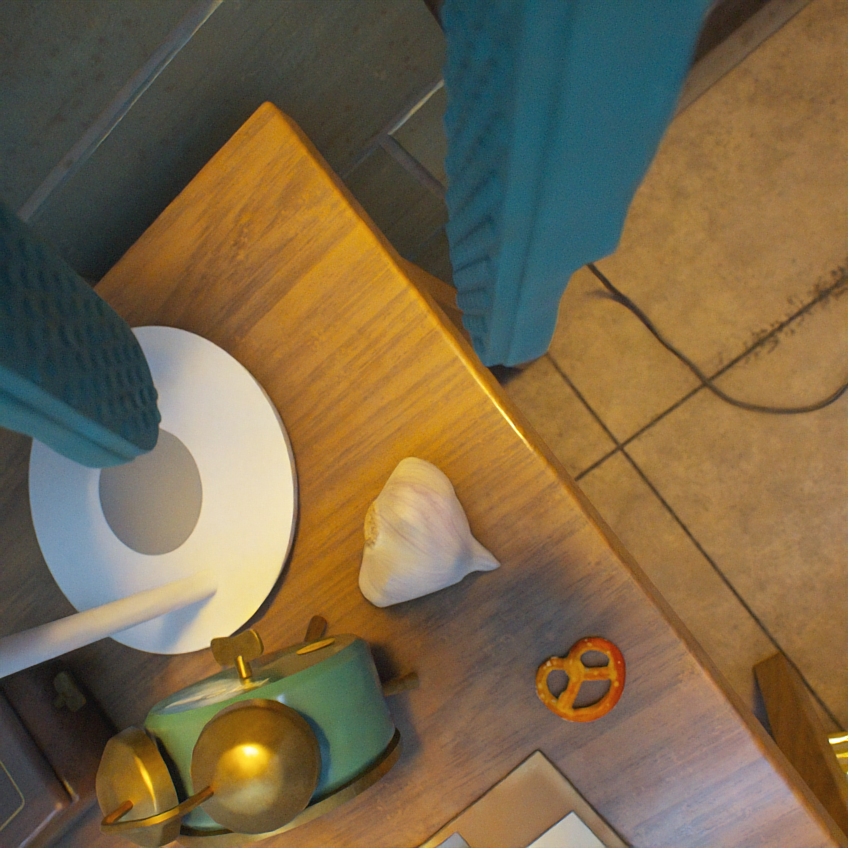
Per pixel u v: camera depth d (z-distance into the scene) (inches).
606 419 41.99
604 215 3.02
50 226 15.82
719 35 38.26
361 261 14.66
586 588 13.13
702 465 40.15
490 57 2.42
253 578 14.91
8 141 13.33
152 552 15.80
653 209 40.95
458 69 2.99
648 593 12.83
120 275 16.87
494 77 2.34
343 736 10.98
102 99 13.87
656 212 40.89
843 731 37.78
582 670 12.99
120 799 10.07
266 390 15.48
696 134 40.07
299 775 9.69
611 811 12.99
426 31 18.10
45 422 3.56
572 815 13.05
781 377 38.68
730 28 38.20
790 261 38.46
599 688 13.06
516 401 43.86
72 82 13.13
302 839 15.29
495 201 2.95
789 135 38.38
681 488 40.56
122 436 4.11
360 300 14.68
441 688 14.14
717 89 39.64
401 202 24.97
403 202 25.06
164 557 15.70
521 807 13.47
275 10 14.64
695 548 40.31
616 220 3.08
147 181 16.56
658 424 40.97
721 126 39.60
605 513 42.05
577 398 42.57
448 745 14.10
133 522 15.97
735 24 38.12
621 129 2.45
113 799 10.13
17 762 14.92
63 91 13.17
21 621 18.15
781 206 38.58
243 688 11.17
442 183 25.58
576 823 13.02
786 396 38.60
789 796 11.93
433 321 14.14
